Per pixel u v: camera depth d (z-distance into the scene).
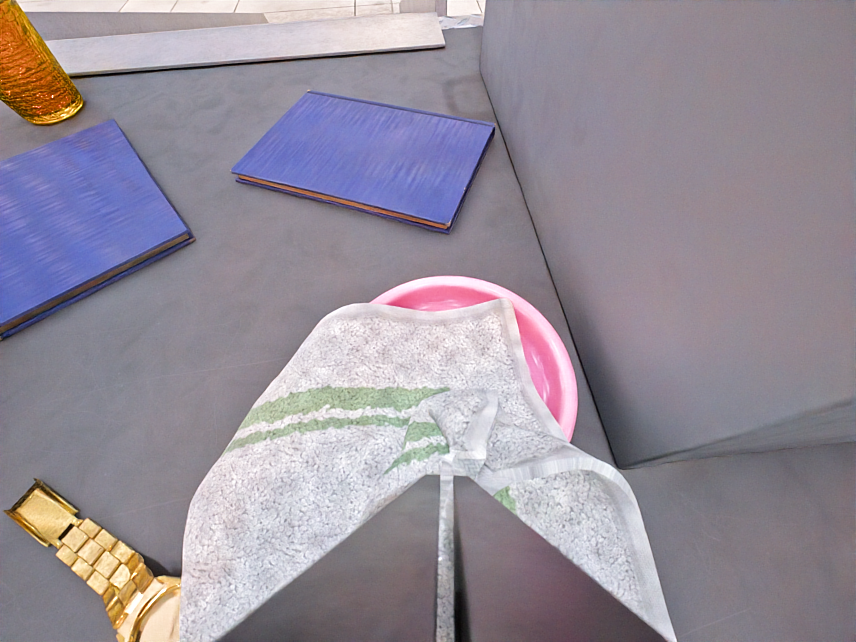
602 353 0.177
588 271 0.183
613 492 0.124
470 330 0.199
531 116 0.240
